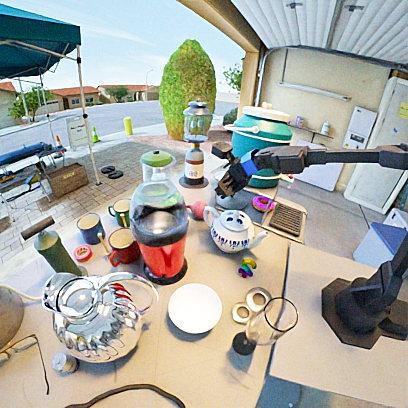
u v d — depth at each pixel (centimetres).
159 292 41.3
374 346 24.2
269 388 60.2
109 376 22.5
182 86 341.8
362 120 192.1
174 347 30.0
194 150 82.2
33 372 18.5
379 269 28.9
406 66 117.0
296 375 22.6
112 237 47.0
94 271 43.2
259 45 211.3
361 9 72.1
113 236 47.5
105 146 384.3
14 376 16.6
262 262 52.3
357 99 191.9
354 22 90.6
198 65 321.0
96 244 51.8
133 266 47.1
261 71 238.5
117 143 407.4
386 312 24.5
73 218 161.1
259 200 78.4
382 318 23.6
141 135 485.5
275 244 59.3
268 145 52.7
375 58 136.0
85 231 47.2
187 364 27.1
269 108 55.8
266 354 29.1
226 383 24.2
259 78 246.4
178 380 24.2
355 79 179.6
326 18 100.7
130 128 472.8
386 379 18.1
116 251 43.1
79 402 17.2
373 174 209.1
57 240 31.0
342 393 18.2
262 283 45.7
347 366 22.1
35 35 85.5
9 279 33.0
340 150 25.8
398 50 99.7
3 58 143.8
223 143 44.3
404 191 201.2
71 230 146.1
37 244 28.0
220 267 50.0
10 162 188.3
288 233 64.0
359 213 216.1
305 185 278.6
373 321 24.4
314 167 272.1
